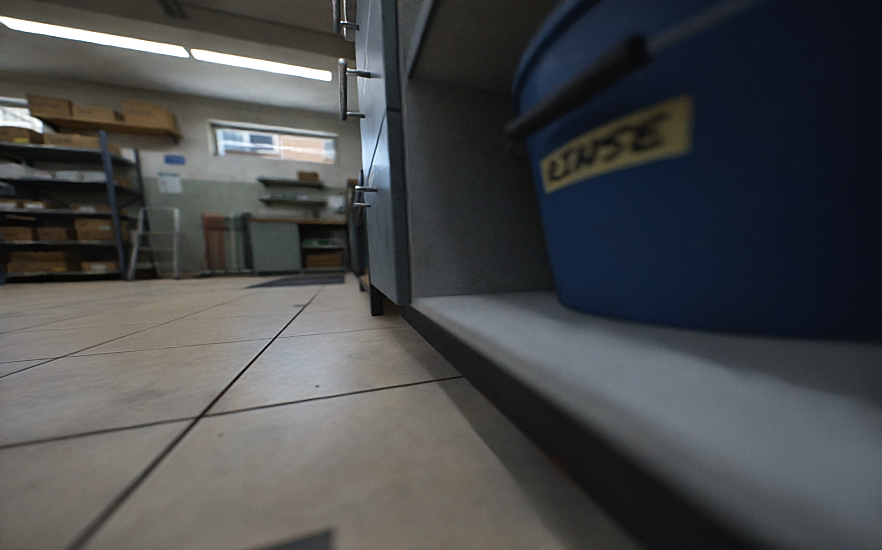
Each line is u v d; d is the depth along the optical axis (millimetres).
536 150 234
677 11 132
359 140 4135
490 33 260
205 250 3617
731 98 130
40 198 3180
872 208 123
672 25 135
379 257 489
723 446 66
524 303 285
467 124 343
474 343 183
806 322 141
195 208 3619
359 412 270
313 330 607
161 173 3479
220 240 3733
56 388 339
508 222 373
